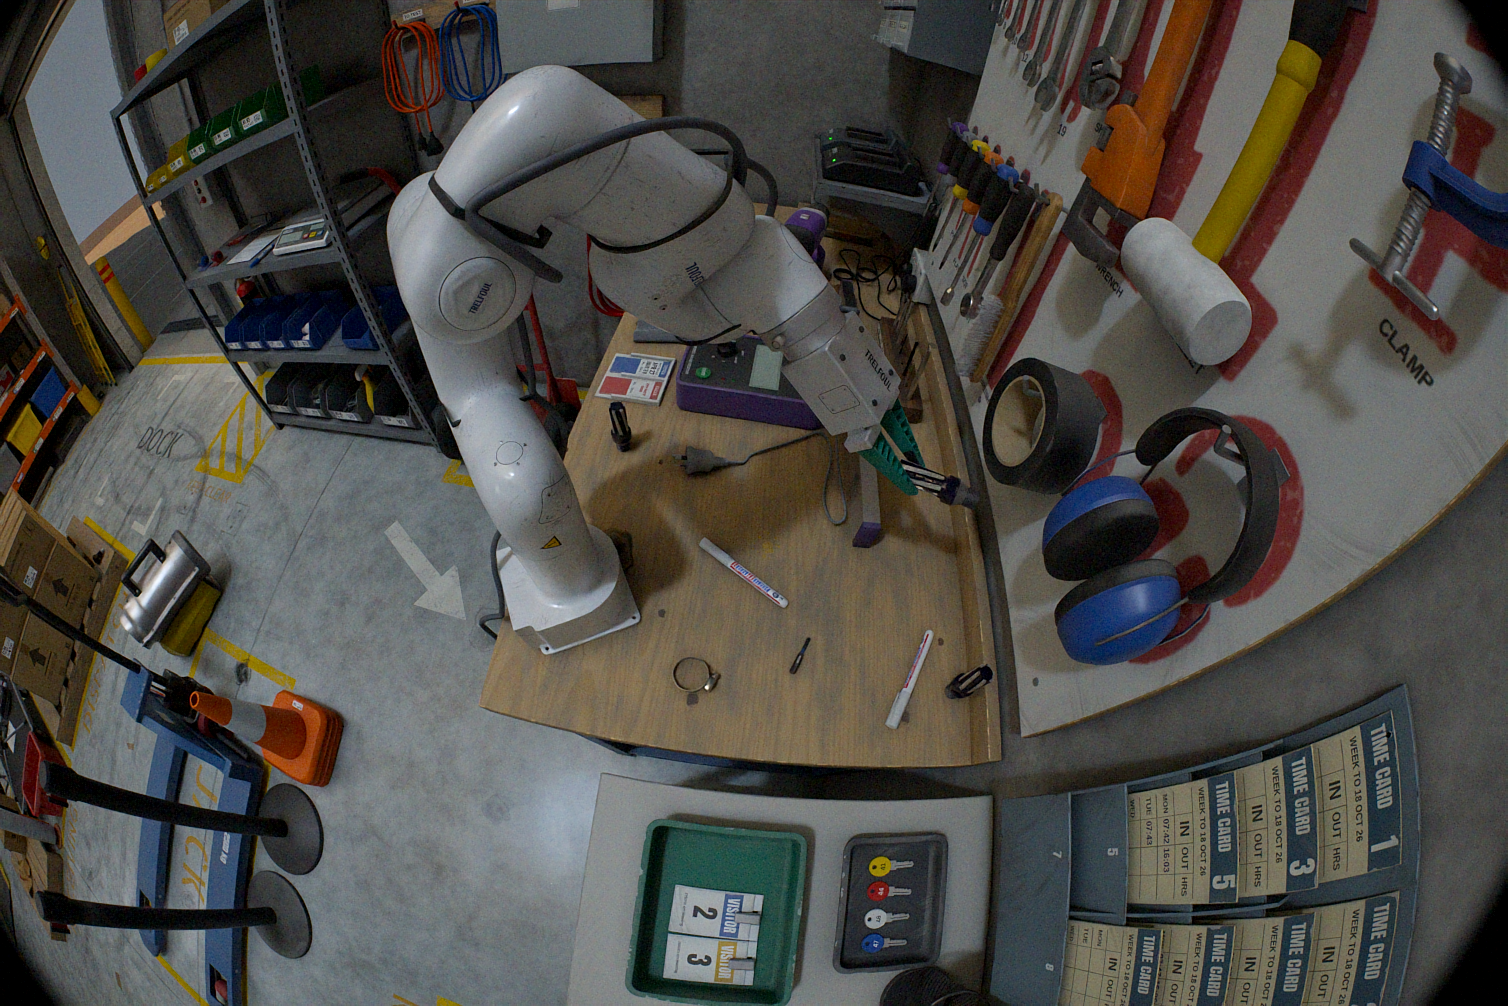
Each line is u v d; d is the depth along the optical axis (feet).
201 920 1.163
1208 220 0.588
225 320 5.381
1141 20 0.678
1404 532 0.257
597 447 2.384
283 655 3.962
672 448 2.414
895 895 1.257
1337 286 0.374
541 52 2.847
